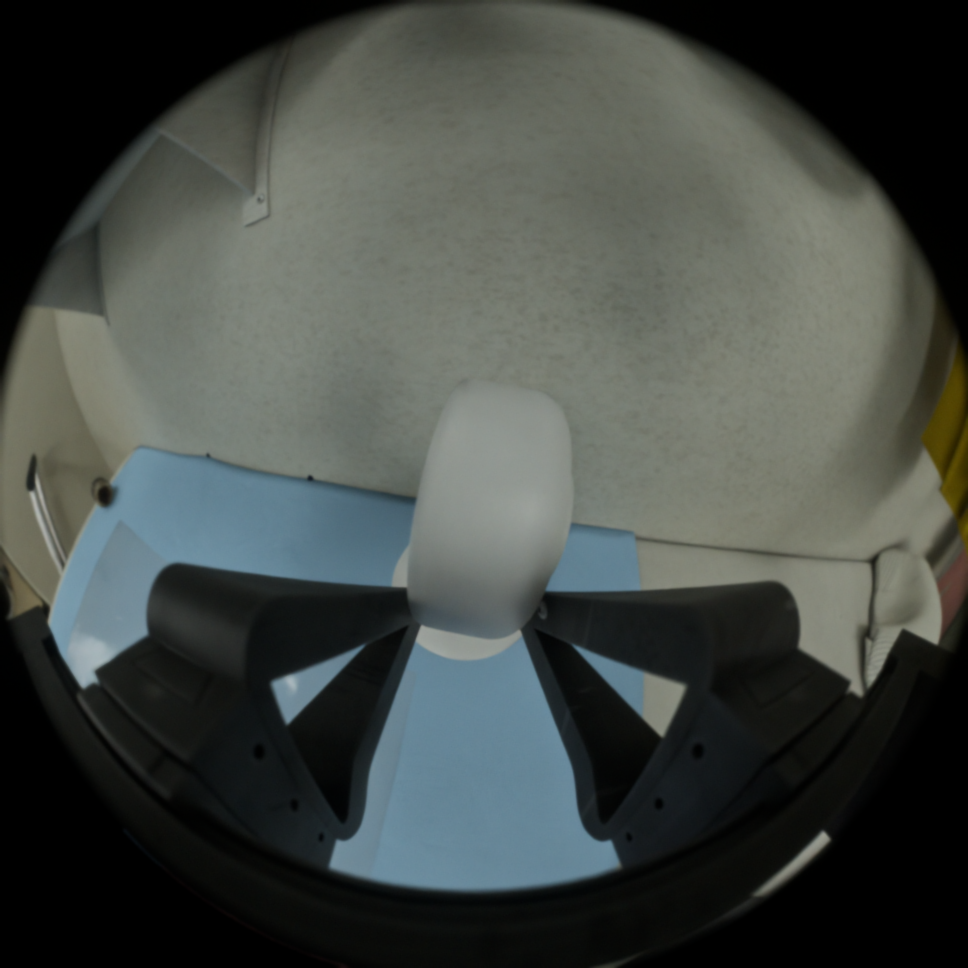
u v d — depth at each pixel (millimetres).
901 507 130
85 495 362
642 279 119
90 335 137
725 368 138
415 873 74
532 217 109
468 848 93
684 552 238
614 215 99
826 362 104
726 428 165
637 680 168
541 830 101
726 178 60
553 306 141
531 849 91
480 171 93
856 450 130
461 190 102
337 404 207
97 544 177
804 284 80
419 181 98
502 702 162
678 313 126
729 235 84
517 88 51
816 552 225
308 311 156
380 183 98
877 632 109
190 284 131
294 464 264
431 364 176
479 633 64
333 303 152
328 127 65
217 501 248
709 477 195
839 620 165
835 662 135
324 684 159
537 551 54
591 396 174
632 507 231
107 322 130
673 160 65
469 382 67
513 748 142
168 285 126
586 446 200
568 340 153
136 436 298
